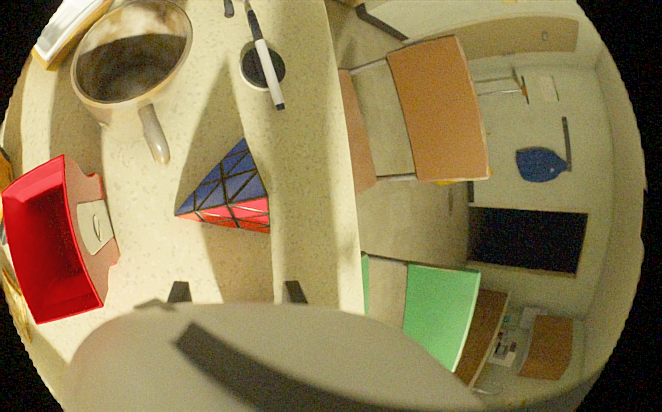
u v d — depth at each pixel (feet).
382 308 5.465
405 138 5.723
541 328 5.033
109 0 0.223
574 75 3.557
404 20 4.538
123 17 0.218
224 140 0.676
